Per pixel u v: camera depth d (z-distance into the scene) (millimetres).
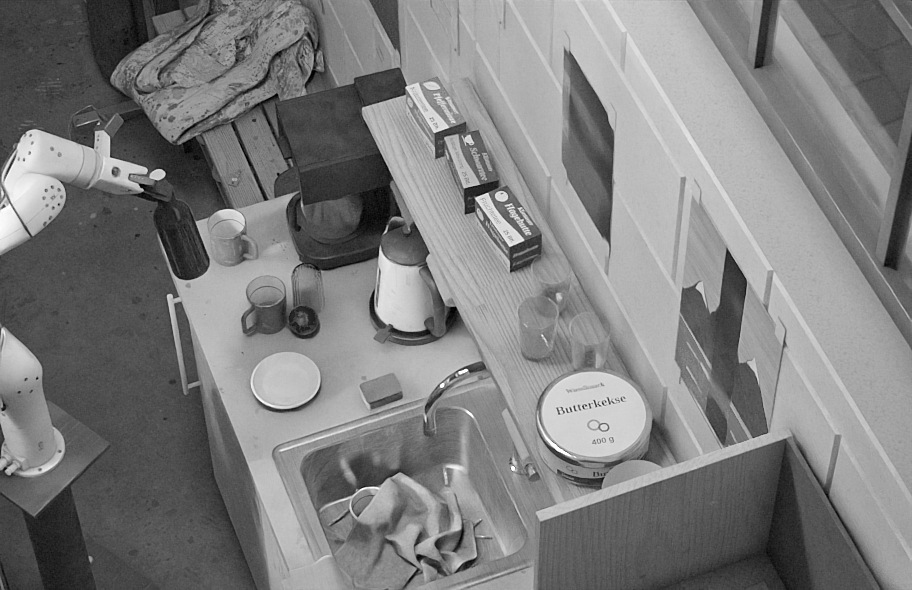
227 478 5106
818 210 3159
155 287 5813
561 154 3884
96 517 5374
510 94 4089
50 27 6416
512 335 3893
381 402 4438
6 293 5808
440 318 4420
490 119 4213
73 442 4465
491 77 4175
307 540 4252
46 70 6309
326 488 4479
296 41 5547
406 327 4514
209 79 5561
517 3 3879
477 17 4150
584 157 3762
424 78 4679
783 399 3191
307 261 4656
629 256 3687
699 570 3354
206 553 5306
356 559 4416
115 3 5949
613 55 3467
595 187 3749
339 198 4579
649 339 3715
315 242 4663
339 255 4641
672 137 3318
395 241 4420
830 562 3135
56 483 4404
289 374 4491
